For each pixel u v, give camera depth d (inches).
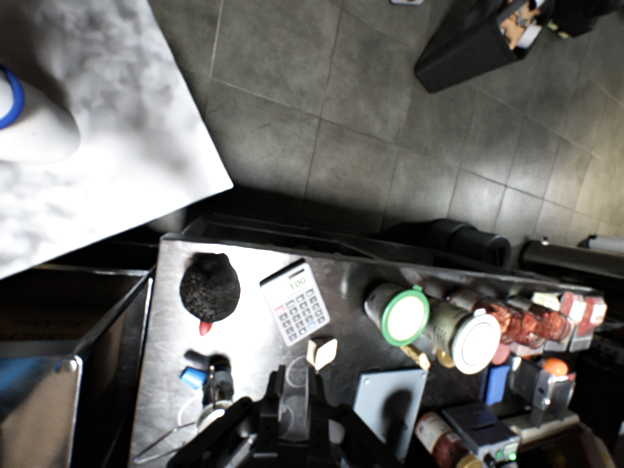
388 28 53.26
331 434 6.03
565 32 71.67
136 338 27.20
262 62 45.21
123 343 26.81
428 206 65.50
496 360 26.83
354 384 20.46
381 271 19.62
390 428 22.26
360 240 49.88
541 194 83.14
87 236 13.67
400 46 54.99
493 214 75.69
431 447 21.80
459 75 50.52
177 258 14.04
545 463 33.33
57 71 12.20
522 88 71.57
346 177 55.23
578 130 85.14
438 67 51.69
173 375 14.98
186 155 14.80
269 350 17.09
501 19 39.11
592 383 50.88
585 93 83.24
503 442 22.40
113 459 24.99
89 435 26.77
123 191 13.95
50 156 11.55
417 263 56.63
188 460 4.58
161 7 38.66
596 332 53.06
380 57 53.64
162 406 15.03
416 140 60.67
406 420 22.90
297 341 17.80
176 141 14.50
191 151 14.87
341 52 50.30
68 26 12.09
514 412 31.03
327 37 48.80
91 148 13.14
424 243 64.81
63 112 11.95
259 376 17.13
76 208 13.30
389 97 56.02
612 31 83.28
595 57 82.09
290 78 47.46
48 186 12.75
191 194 15.24
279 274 15.99
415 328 17.76
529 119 74.84
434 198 65.83
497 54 42.83
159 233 43.48
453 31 48.44
